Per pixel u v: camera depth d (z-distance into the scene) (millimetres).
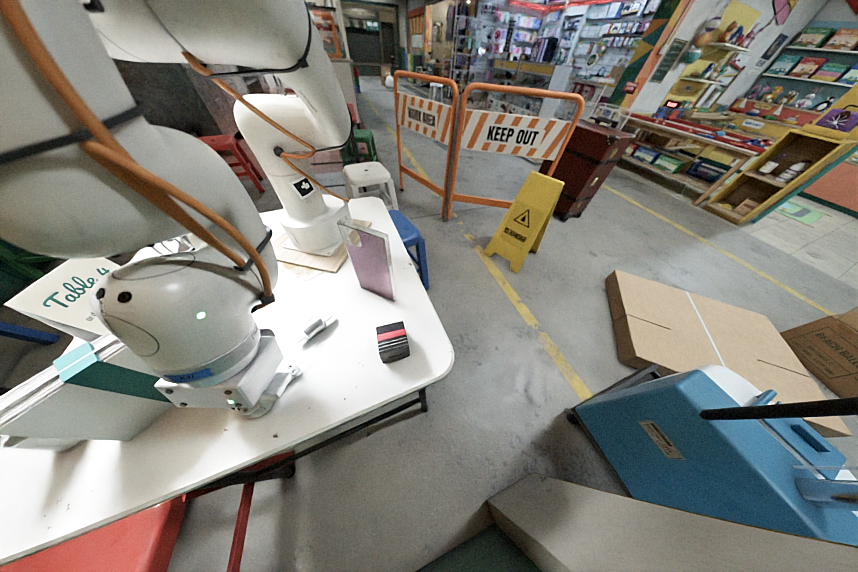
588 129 1526
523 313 1225
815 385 908
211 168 156
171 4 124
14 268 1027
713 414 414
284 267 442
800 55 2929
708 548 239
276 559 581
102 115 103
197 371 170
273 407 274
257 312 368
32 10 81
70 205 100
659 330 1080
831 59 2716
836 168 2577
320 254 460
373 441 786
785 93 3131
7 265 1079
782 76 3023
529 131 1227
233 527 615
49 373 184
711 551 234
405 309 392
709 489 445
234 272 183
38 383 177
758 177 1933
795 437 460
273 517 637
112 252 123
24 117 84
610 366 1037
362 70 9771
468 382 951
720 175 2404
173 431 249
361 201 647
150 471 223
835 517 324
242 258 195
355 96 3296
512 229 1357
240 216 182
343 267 454
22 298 230
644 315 1141
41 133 89
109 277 135
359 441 784
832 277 1642
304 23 164
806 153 1822
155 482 218
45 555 310
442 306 1226
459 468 748
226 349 181
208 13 130
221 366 182
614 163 1617
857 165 2440
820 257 1837
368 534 628
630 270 1541
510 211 1327
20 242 98
